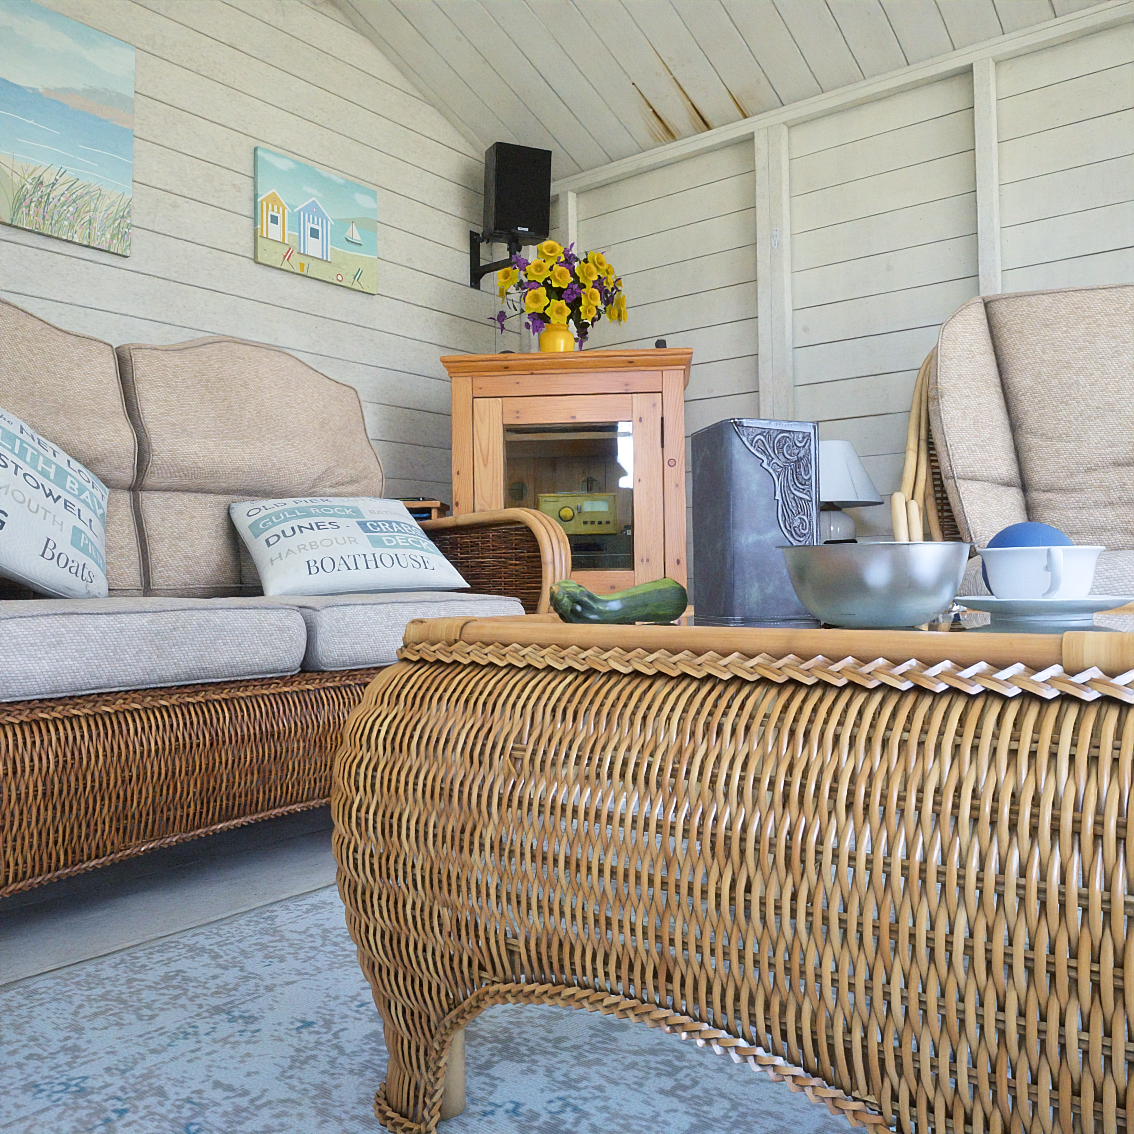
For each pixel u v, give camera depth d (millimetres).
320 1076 901
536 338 3467
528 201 3103
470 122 3190
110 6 2317
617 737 648
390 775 758
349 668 1597
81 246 2256
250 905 1403
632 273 3235
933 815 1847
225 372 2101
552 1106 845
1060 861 469
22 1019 1022
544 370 2622
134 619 1319
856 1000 522
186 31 2473
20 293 2150
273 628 1476
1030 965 469
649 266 3188
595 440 2673
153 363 1986
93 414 1841
